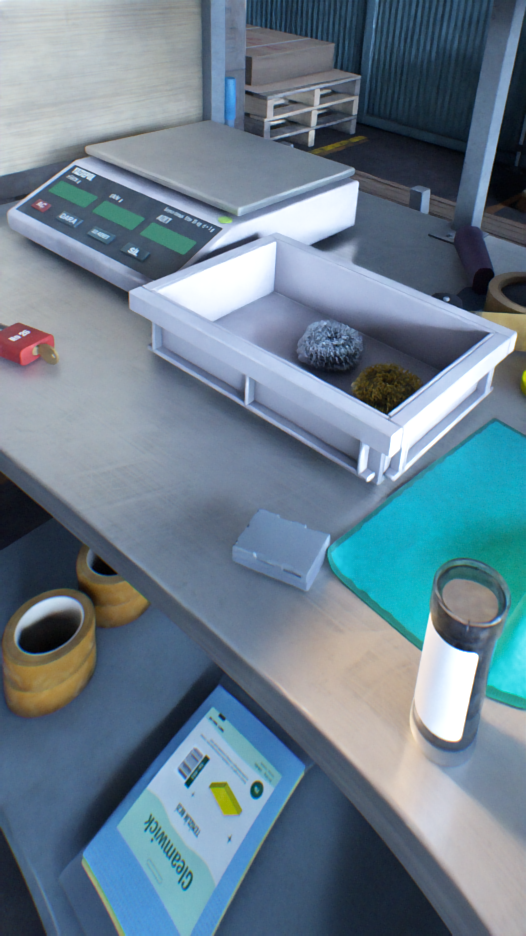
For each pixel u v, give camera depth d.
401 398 0.637
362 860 0.905
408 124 4.086
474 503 0.574
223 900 0.862
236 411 0.652
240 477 0.581
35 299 0.798
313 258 0.784
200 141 1.017
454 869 0.379
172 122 1.201
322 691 0.437
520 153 3.672
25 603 1.035
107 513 0.540
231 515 0.546
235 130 1.077
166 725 0.998
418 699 0.407
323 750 0.423
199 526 0.535
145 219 0.852
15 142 1.003
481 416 0.672
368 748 0.413
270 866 0.895
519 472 0.609
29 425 0.619
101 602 1.081
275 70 3.651
